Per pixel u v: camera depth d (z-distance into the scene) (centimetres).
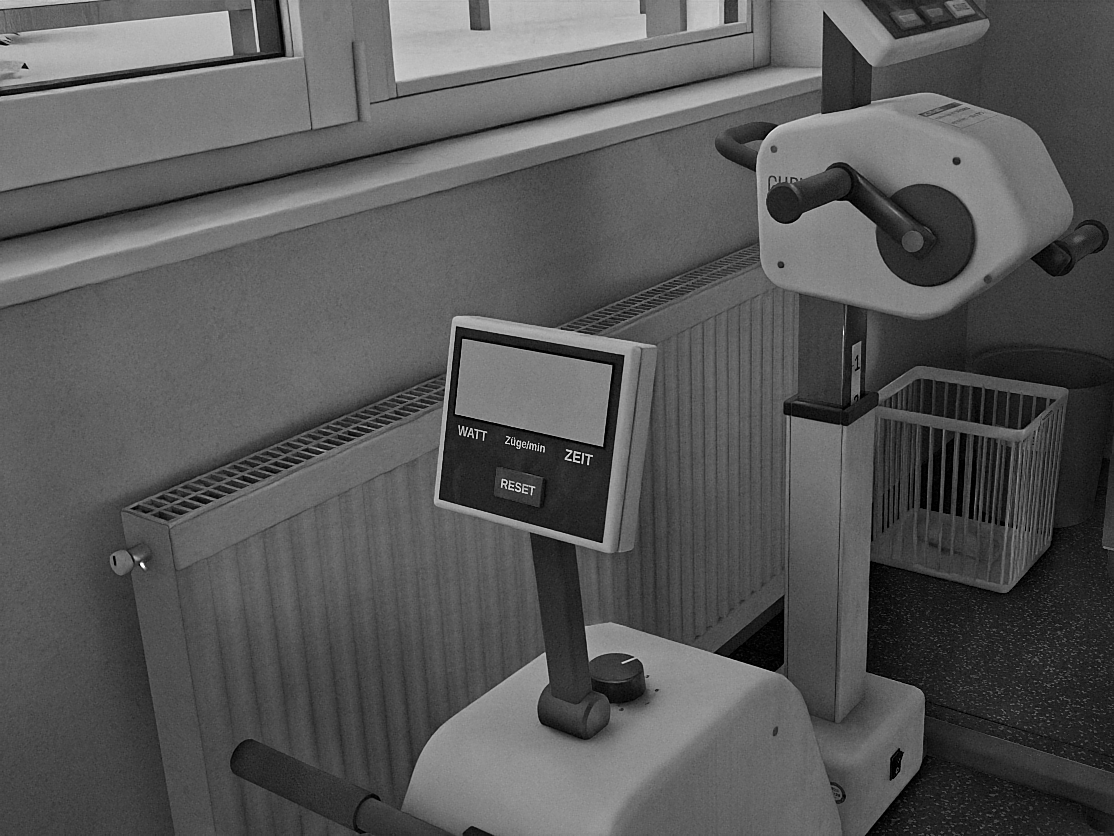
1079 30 269.3
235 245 132.7
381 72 164.6
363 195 145.2
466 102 177.6
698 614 203.8
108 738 132.5
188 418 133.7
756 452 209.4
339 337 148.2
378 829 108.1
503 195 166.3
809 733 128.9
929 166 143.9
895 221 144.7
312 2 151.3
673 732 112.3
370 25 161.9
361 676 146.0
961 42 152.1
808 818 132.2
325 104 155.4
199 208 139.3
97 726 131.2
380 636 147.4
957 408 270.7
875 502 266.7
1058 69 273.8
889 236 148.2
